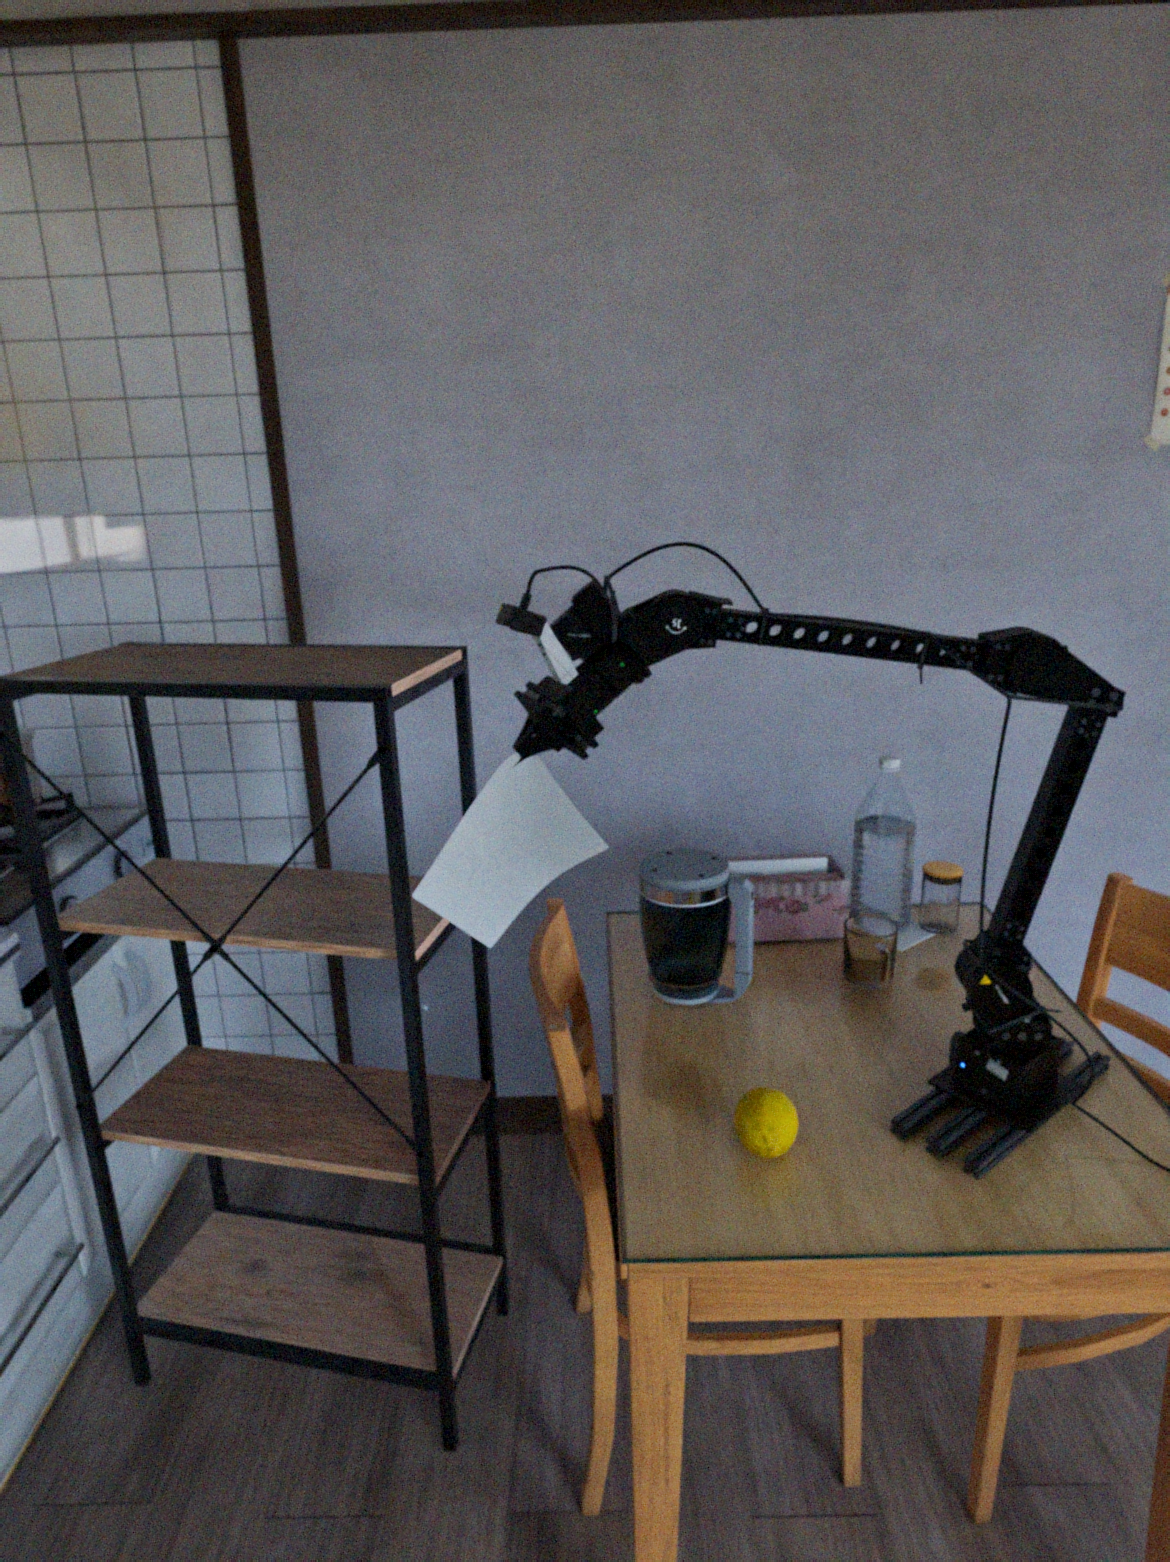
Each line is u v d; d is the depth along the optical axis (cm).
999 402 191.6
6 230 183.8
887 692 208.7
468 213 182.5
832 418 192.7
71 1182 175.5
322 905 155.1
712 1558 147.0
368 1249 188.3
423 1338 168.7
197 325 188.4
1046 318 187.2
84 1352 185.1
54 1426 170.8
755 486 196.5
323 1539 151.4
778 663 207.0
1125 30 173.4
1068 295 186.0
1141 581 201.6
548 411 192.6
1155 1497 121.8
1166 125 177.7
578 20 171.4
